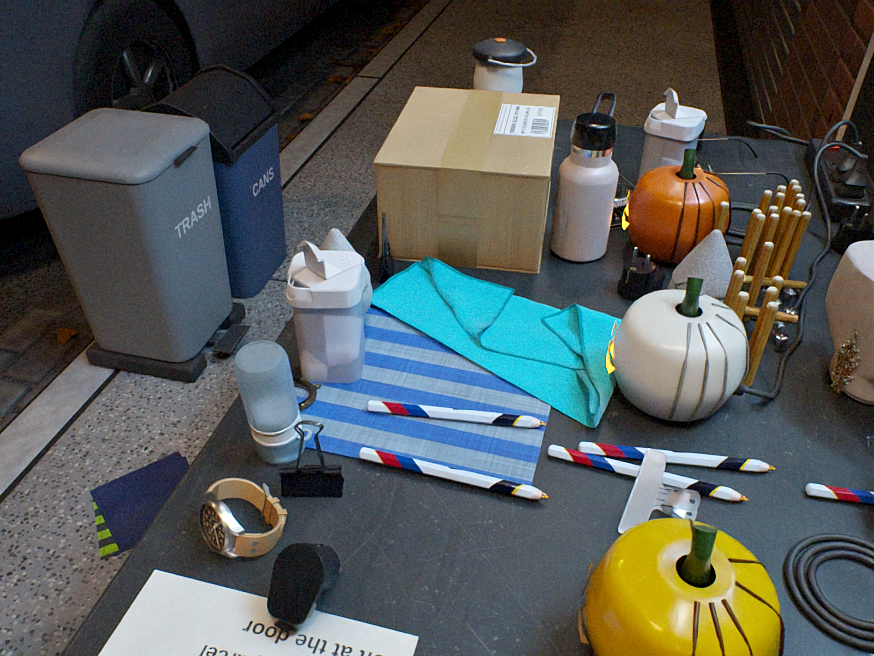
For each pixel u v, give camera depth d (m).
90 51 2.541
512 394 0.735
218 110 1.983
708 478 0.654
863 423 0.708
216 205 1.918
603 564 0.486
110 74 2.640
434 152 0.878
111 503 1.636
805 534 0.608
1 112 2.244
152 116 1.822
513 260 0.904
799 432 0.699
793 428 0.703
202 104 1.964
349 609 0.553
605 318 0.804
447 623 0.544
